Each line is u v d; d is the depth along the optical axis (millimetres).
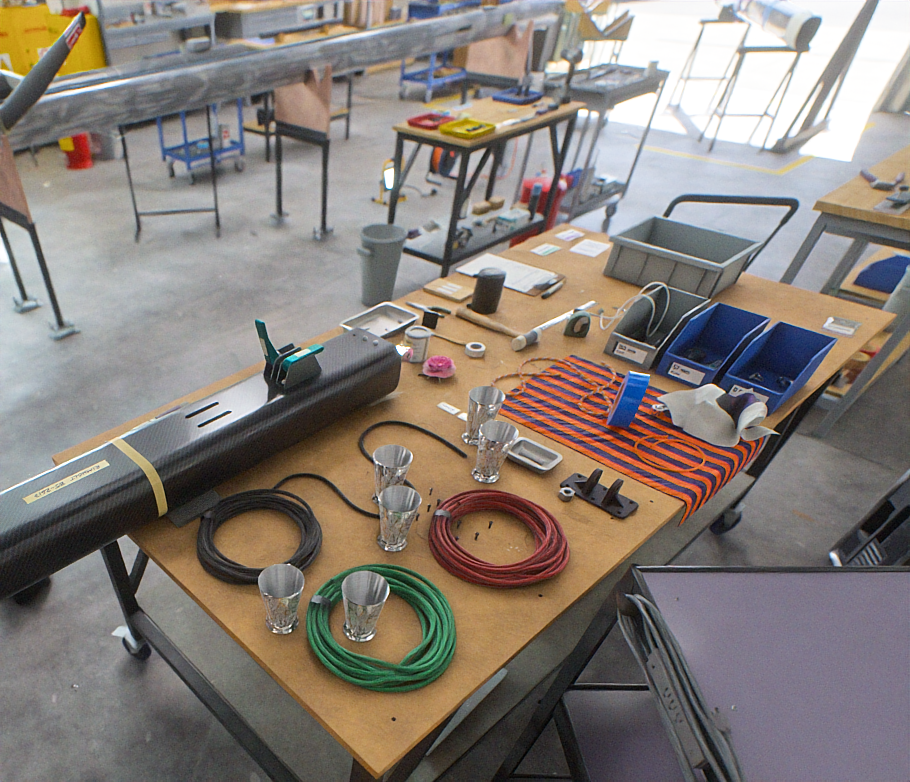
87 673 2256
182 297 4316
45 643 2355
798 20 5015
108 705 2163
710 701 875
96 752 2046
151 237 5089
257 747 1691
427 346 1760
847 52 5566
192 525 1368
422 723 1024
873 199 2531
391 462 1358
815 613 970
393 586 1193
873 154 5737
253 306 4180
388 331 1855
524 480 1423
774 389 1616
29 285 4551
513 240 4575
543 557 1215
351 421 1607
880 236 2481
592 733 1275
